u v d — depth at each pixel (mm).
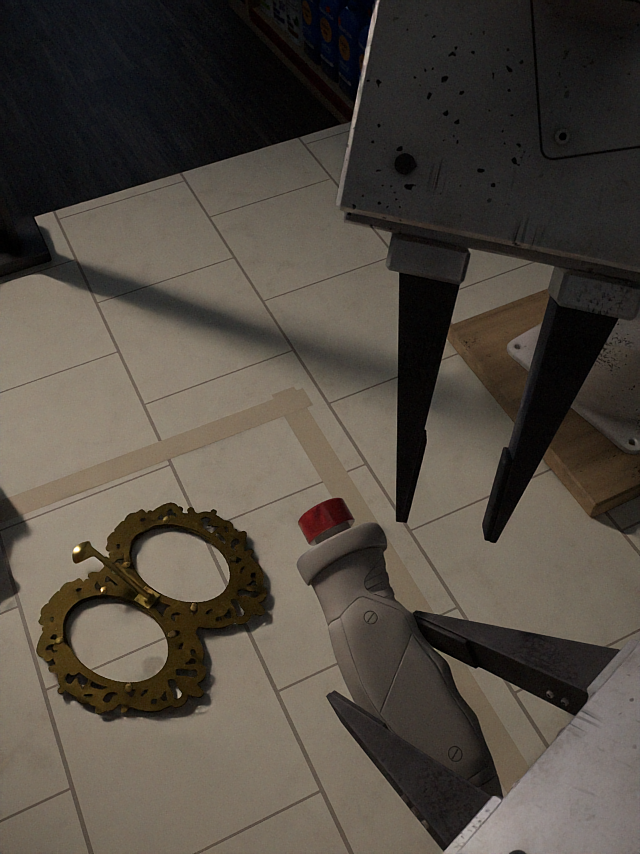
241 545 588
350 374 687
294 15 2492
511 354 667
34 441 655
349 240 787
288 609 563
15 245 777
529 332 678
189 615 557
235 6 2932
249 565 578
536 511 603
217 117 2565
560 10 243
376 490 618
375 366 691
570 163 257
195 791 494
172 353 707
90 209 827
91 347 714
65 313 740
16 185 2391
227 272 765
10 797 496
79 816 488
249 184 843
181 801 491
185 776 500
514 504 313
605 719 249
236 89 2656
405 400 305
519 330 687
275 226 802
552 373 297
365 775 497
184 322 729
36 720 523
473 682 528
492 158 259
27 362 706
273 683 532
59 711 526
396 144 260
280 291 748
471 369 683
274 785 495
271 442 647
